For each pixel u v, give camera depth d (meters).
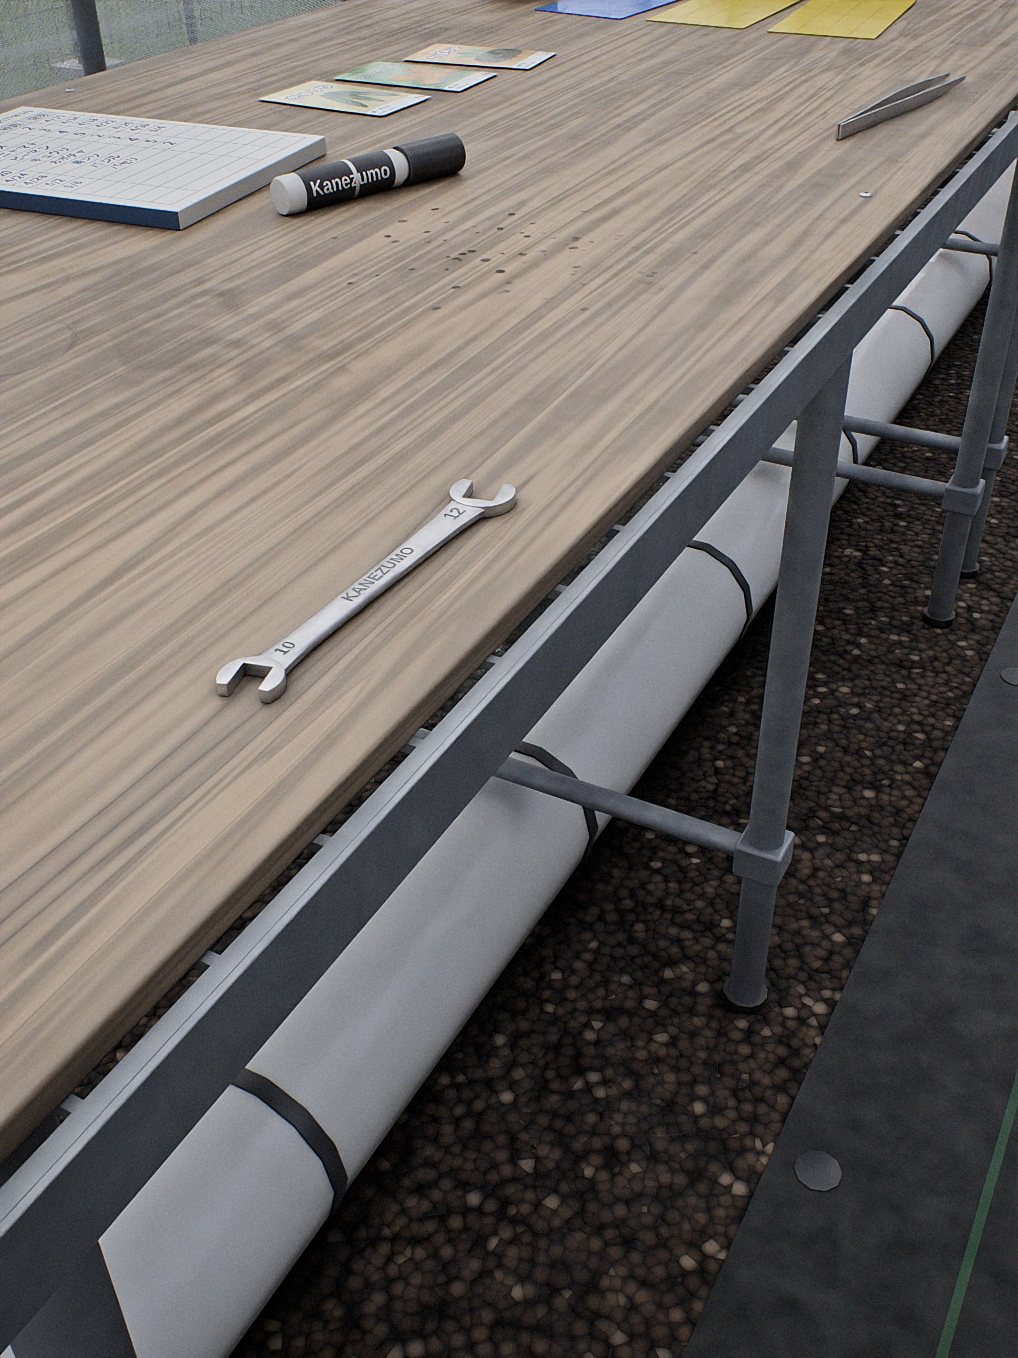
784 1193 1.121
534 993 1.301
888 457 2.211
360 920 0.402
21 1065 0.312
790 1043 1.249
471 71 1.138
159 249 0.781
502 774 1.274
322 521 0.519
